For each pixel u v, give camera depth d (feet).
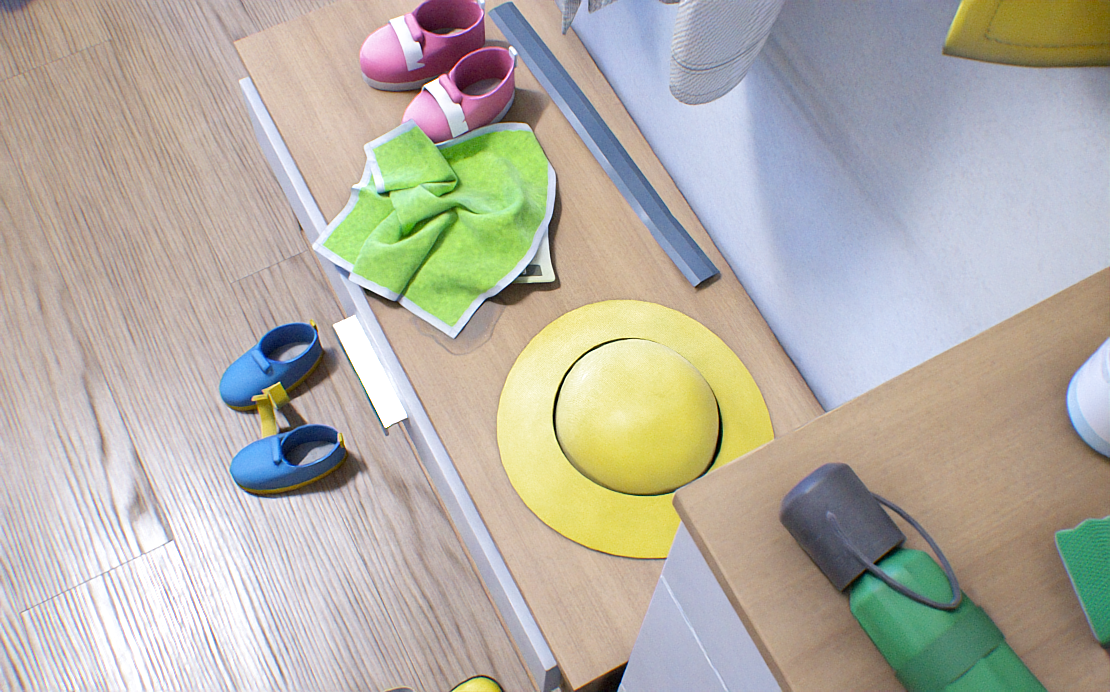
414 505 5.476
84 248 5.942
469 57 4.439
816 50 3.321
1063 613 2.191
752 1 2.929
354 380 5.708
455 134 4.406
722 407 4.057
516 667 5.205
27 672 5.136
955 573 2.215
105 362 5.707
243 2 6.562
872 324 3.685
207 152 6.180
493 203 4.352
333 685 5.152
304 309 5.846
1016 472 2.296
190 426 5.593
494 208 4.334
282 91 4.603
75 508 5.424
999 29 2.022
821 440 2.310
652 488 3.908
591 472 3.934
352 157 4.496
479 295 4.258
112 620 5.233
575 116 4.569
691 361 4.118
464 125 4.406
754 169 3.959
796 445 2.304
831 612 2.180
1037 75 2.581
